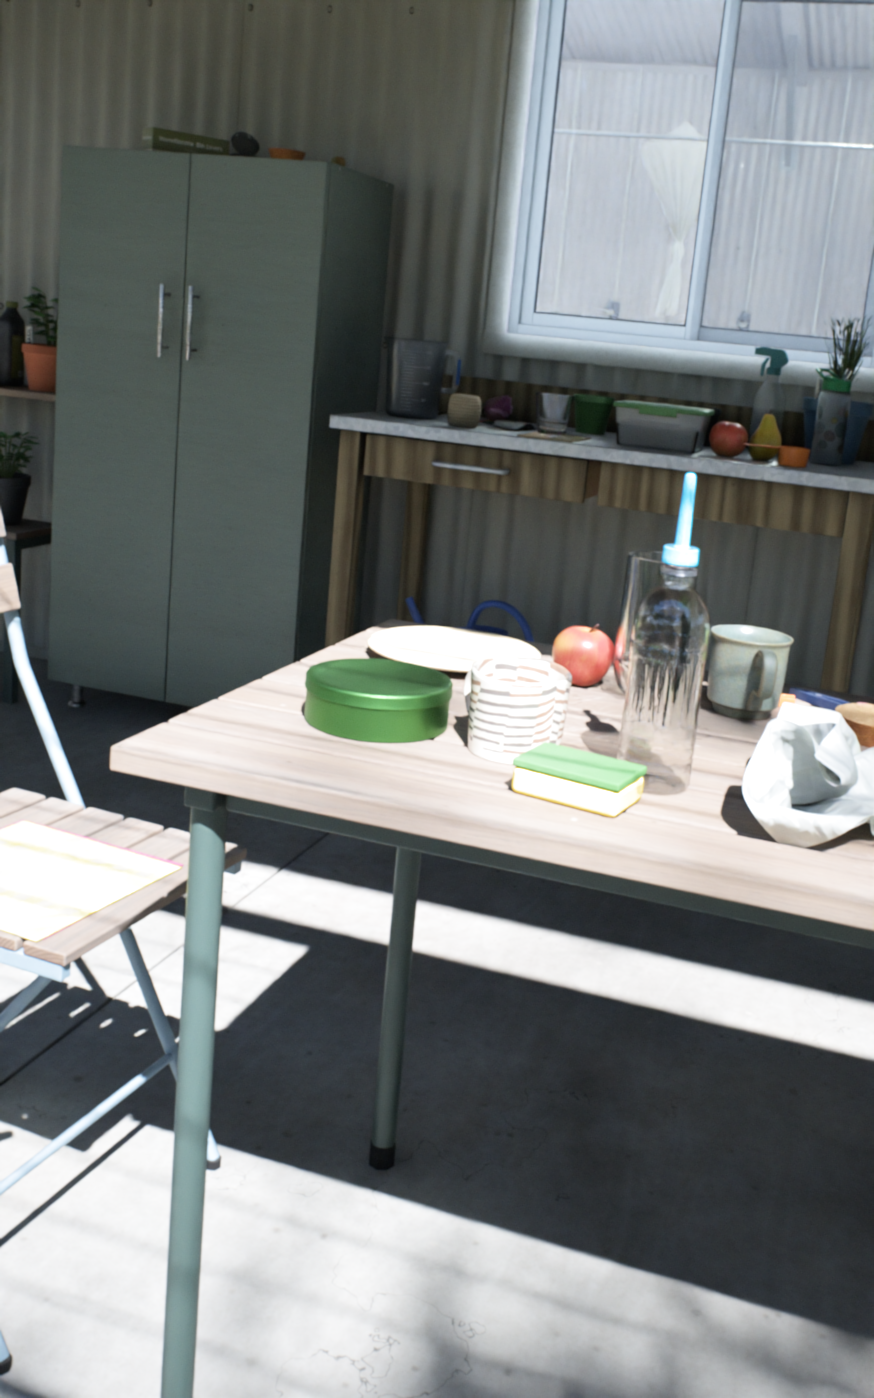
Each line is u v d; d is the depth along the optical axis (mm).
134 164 3304
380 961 2393
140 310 3367
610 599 3577
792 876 994
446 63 3453
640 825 1069
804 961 2559
